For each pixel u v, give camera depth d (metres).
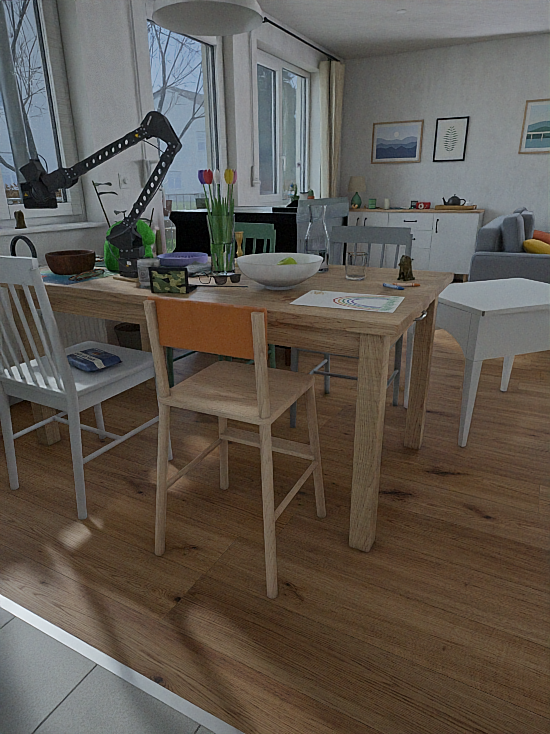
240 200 4.169
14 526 1.631
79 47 2.595
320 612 1.289
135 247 1.820
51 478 1.899
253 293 1.550
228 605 1.313
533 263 3.324
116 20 2.763
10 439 1.775
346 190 6.078
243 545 1.532
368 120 5.702
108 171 2.879
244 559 1.475
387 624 1.251
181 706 1.058
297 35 4.585
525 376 2.850
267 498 1.259
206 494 1.789
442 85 5.244
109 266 1.977
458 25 4.447
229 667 1.144
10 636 1.230
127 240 1.743
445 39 4.872
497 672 1.125
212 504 1.732
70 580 1.403
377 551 1.501
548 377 2.832
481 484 1.830
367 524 1.462
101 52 2.708
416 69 5.310
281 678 1.117
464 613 1.281
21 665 1.154
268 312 1.341
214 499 1.760
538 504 1.712
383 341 1.256
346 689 1.091
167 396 1.338
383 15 4.163
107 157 1.671
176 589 1.368
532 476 1.876
